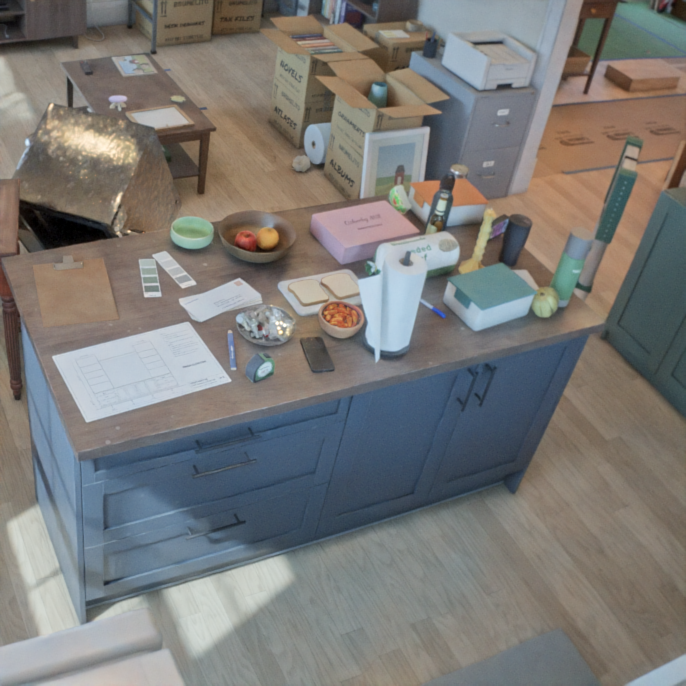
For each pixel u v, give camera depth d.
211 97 5.934
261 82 6.165
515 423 3.016
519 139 4.827
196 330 2.609
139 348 2.538
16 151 5.262
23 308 2.659
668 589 3.009
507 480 3.366
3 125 5.519
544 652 2.808
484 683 2.722
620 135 5.893
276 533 2.913
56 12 6.213
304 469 2.722
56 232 4.191
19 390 3.622
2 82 6.021
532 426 3.061
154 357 2.511
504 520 3.253
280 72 5.392
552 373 2.892
